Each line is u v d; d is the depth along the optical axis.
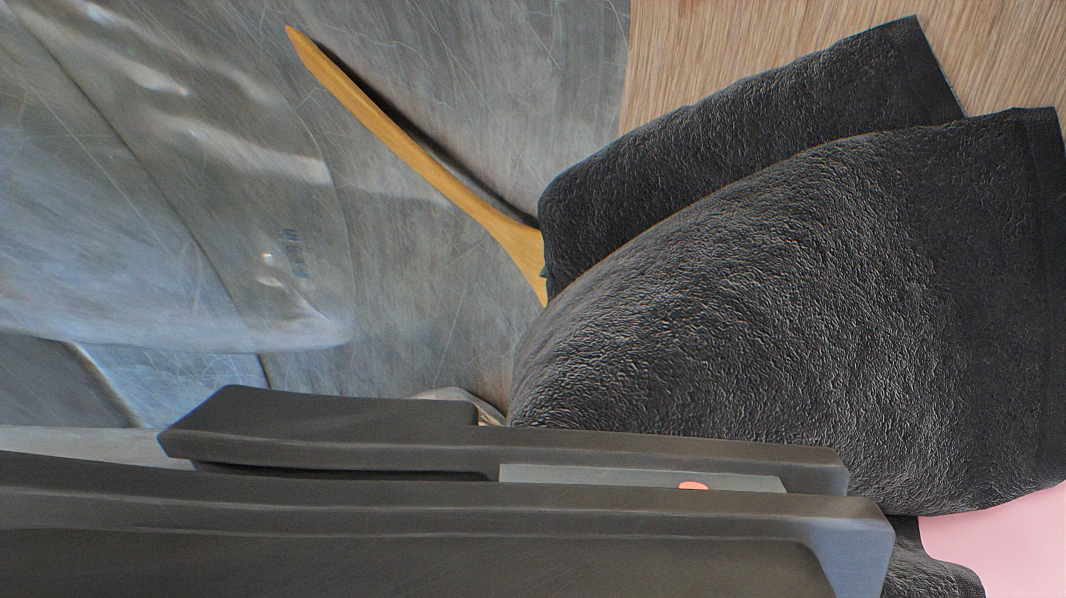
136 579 0.072
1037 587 0.262
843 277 0.201
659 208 0.267
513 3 0.283
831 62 0.215
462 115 0.322
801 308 0.190
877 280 0.209
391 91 0.339
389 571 0.081
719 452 0.117
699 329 0.173
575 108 0.288
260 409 0.095
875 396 0.208
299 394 0.100
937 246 0.220
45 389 0.523
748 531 0.105
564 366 0.157
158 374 0.506
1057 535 0.250
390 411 0.103
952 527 0.270
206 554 0.076
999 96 0.209
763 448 0.122
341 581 0.077
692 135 0.247
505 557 0.089
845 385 0.199
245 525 0.079
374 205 0.384
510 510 0.091
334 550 0.081
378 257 0.402
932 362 0.224
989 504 0.247
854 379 0.201
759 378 0.181
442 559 0.085
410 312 0.407
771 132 0.235
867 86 0.215
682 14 0.247
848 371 0.200
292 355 0.505
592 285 0.182
